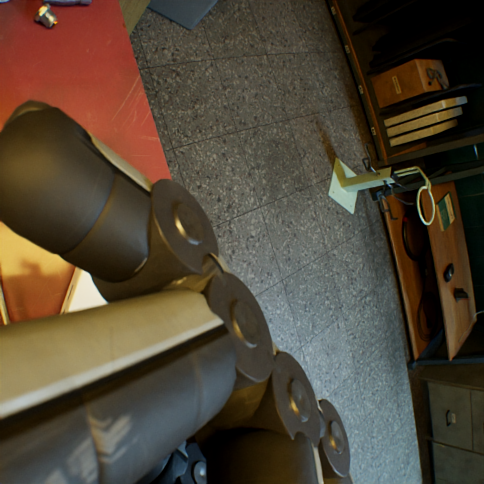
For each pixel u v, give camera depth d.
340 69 1.864
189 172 1.325
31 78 0.297
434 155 2.238
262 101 1.537
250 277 1.448
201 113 1.366
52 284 0.303
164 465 0.076
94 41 0.332
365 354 1.831
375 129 1.913
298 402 0.059
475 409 1.803
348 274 1.778
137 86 0.358
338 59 1.863
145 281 0.054
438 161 2.228
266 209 1.512
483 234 2.116
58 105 0.312
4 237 0.282
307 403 0.062
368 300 1.861
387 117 1.964
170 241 0.051
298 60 1.683
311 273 1.635
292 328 1.555
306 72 1.708
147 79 1.248
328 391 1.664
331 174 1.751
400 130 1.870
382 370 1.915
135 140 0.355
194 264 0.054
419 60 1.683
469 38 1.714
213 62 1.409
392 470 1.973
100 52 0.336
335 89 1.822
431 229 1.796
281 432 0.053
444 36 1.557
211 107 1.392
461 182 2.140
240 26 1.498
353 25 1.867
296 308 1.574
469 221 2.174
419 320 2.081
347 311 1.761
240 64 1.484
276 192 1.547
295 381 0.062
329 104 1.784
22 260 0.290
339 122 1.817
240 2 1.508
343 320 1.742
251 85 1.510
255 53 1.535
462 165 1.847
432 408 2.071
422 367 2.175
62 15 0.313
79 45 0.324
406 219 2.002
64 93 0.315
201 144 1.359
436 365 2.149
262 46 1.561
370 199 1.919
